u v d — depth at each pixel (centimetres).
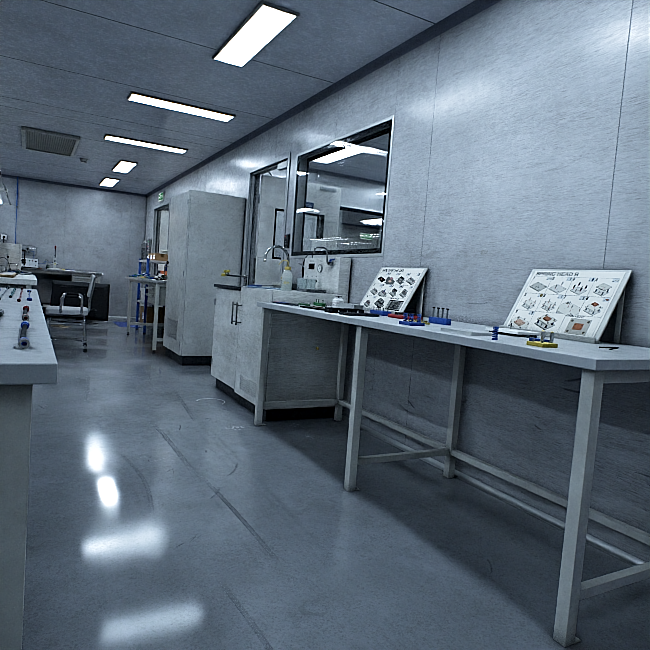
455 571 185.5
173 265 598.5
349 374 382.9
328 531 208.4
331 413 389.0
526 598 172.1
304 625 149.9
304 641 143.2
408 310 326.1
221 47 357.2
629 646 151.6
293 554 188.7
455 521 226.6
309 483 257.1
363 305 313.1
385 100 355.3
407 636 148.5
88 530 194.6
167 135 600.0
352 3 291.4
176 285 583.1
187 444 302.1
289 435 335.3
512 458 253.2
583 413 146.4
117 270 1063.5
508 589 176.6
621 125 211.8
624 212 209.5
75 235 1022.3
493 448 263.6
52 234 1003.9
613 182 214.1
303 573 176.8
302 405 376.7
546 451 236.9
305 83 412.9
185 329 561.8
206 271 566.5
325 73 390.4
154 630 143.0
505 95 264.7
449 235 296.5
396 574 180.6
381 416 346.9
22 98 505.2
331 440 331.5
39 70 428.6
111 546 184.6
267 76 404.6
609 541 210.2
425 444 308.1
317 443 323.0
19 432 76.1
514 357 254.2
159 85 441.9
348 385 383.5
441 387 298.0
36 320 130.4
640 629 160.1
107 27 343.0
